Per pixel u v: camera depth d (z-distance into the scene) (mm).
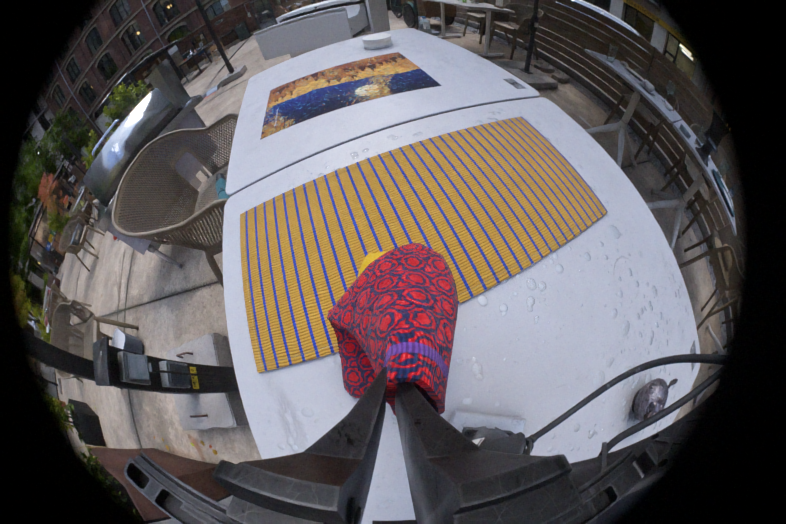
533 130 339
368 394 76
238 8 6014
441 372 101
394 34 713
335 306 193
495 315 224
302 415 201
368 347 138
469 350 213
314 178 353
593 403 143
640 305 174
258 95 587
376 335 126
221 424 671
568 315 204
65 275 2196
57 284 2100
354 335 162
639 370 72
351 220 300
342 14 911
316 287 265
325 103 464
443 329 123
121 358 274
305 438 187
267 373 227
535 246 246
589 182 278
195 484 382
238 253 311
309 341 237
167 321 1082
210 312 1075
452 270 251
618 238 226
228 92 2776
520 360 196
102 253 1710
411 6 2517
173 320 1080
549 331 202
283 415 202
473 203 286
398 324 113
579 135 330
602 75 1336
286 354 232
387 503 138
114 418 647
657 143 1008
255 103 557
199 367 591
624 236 225
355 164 347
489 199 285
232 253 313
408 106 412
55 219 1504
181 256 1306
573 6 991
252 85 662
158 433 683
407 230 282
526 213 267
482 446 108
